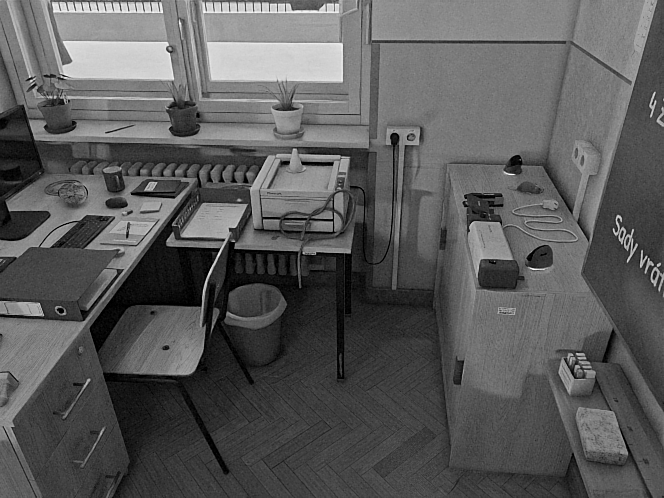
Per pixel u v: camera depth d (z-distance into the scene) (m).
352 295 3.002
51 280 1.691
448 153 2.478
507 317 1.667
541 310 1.642
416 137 2.407
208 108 2.686
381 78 2.335
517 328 1.685
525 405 1.847
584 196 1.975
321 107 2.629
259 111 2.669
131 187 2.469
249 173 2.632
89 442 1.726
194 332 2.052
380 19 2.215
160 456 2.111
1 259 1.918
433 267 2.798
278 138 2.507
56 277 1.705
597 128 1.880
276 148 2.546
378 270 2.840
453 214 2.371
